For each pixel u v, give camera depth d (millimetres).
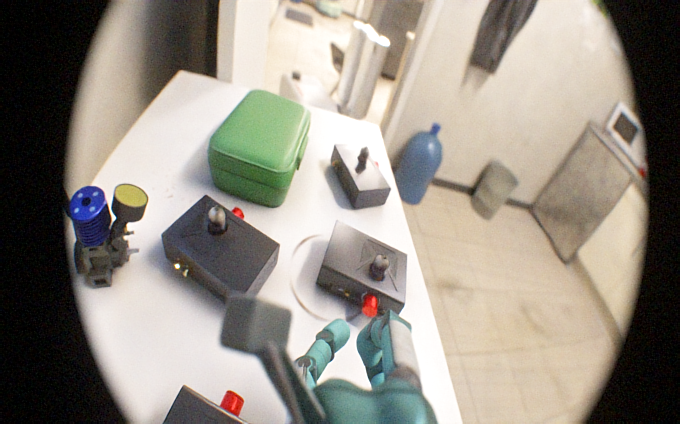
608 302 1687
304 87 1677
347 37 4425
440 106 1789
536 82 1755
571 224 2065
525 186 2340
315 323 334
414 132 1882
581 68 1716
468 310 1441
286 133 448
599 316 1784
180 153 437
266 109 476
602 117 1987
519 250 2015
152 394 222
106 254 248
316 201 478
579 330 1639
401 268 384
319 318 340
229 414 208
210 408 205
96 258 252
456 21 1483
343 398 112
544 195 2361
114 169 365
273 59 2761
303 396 102
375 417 106
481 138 1980
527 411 1136
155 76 761
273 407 258
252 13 783
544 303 1701
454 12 1453
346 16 5662
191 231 307
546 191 2345
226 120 418
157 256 312
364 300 347
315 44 3577
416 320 388
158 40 734
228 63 624
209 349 271
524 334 1457
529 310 1605
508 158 2125
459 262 1677
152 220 340
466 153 2044
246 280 293
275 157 397
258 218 409
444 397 324
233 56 617
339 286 354
